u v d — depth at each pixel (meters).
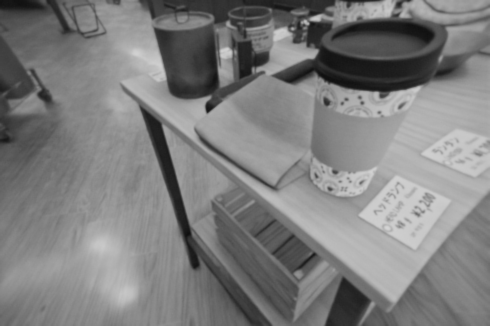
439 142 0.354
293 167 0.328
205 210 1.196
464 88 0.452
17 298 0.978
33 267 1.052
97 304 0.933
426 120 0.394
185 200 1.246
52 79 2.323
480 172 0.313
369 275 0.232
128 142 1.611
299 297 0.585
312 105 0.364
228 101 0.407
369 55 0.195
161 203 1.241
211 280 0.965
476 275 0.962
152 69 2.420
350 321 0.310
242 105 0.396
